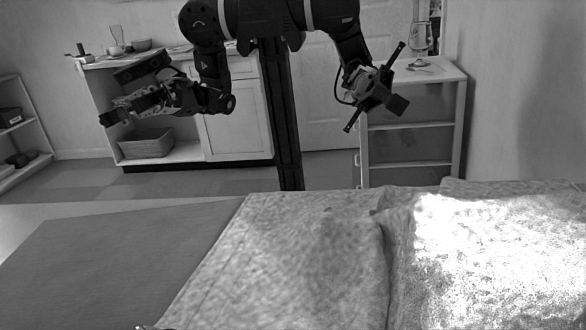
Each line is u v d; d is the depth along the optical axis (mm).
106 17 2805
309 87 2723
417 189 616
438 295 325
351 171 2606
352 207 584
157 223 617
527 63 876
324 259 454
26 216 699
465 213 386
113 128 2883
